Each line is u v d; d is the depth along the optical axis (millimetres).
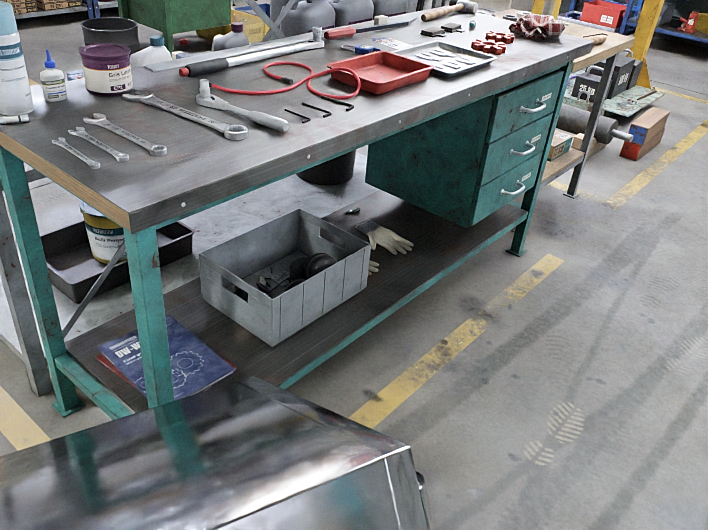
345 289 1880
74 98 1355
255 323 1720
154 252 1106
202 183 1079
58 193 2742
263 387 968
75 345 1672
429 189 2195
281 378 1631
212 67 1546
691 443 1830
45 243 2100
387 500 614
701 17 5600
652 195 3199
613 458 1761
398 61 1705
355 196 2678
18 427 1688
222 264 1864
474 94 1673
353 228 2290
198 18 3728
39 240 1462
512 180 2247
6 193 1385
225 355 1685
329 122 1356
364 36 1977
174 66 1577
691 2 5899
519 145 2164
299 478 602
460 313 2257
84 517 615
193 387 1551
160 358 1230
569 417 1878
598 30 2771
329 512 585
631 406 1936
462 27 2182
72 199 2709
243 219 2446
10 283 1567
